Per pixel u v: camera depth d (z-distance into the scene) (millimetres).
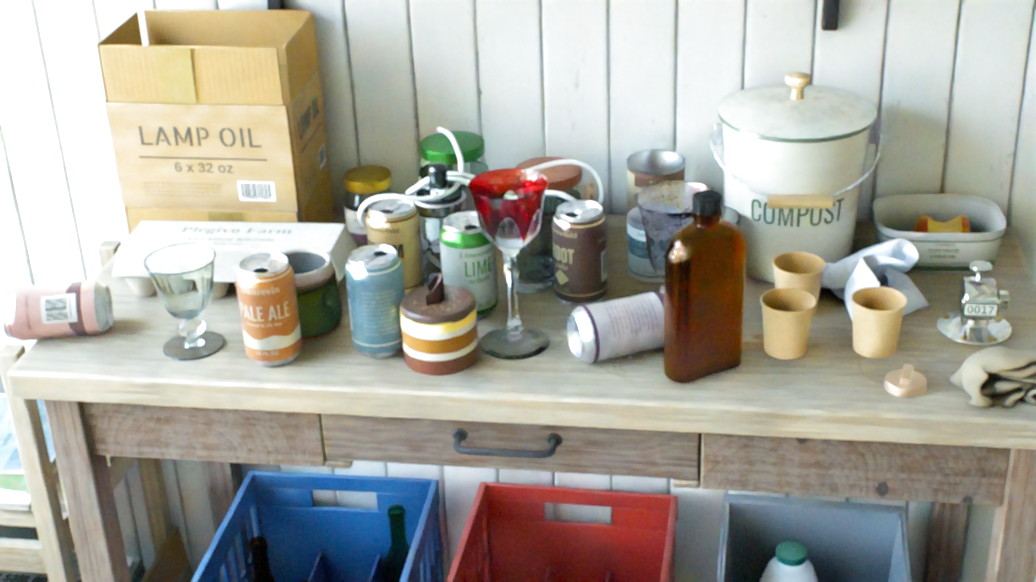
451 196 1769
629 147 1950
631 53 1889
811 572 2027
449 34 1915
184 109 1811
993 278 1781
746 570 2155
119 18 1976
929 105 1861
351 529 2264
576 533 2202
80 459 1740
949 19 1807
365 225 1793
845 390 1557
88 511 1776
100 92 2032
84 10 1978
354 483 2222
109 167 2086
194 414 1695
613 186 1980
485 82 1939
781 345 1612
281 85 1778
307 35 1862
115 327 1749
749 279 1802
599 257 1718
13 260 2185
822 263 1698
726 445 1604
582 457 1640
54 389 1659
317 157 1926
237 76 1780
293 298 1624
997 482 1573
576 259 1710
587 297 1733
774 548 2131
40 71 2032
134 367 1659
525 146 1973
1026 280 1773
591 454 1637
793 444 1590
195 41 1939
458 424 1645
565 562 2231
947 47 1823
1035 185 1889
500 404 1576
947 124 1872
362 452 1684
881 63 1845
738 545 2140
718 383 1580
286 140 1810
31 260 2181
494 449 1614
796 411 1525
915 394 1538
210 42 1937
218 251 1769
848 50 1844
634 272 1813
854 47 1841
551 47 1901
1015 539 1592
